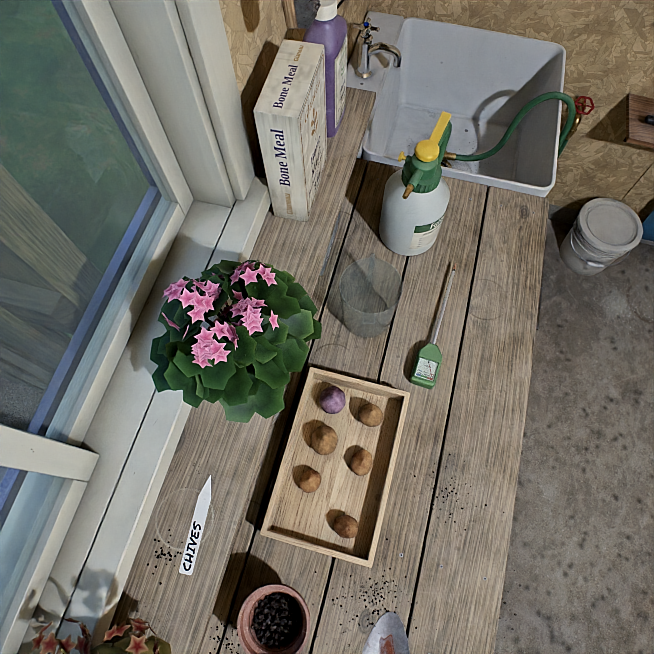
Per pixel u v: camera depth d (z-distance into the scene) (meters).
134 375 0.650
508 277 1.006
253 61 0.695
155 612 0.601
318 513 0.823
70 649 0.489
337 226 1.049
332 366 0.936
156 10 0.460
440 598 0.776
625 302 1.965
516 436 0.877
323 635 0.758
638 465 1.709
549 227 2.113
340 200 0.847
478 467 0.857
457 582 0.785
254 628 0.709
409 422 0.892
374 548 0.763
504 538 0.810
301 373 0.933
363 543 0.803
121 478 0.597
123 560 0.563
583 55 1.423
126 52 0.508
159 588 0.612
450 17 1.434
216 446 0.683
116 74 0.504
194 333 0.512
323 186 0.859
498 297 0.989
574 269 2.009
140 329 0.676
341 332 0.964
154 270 0.691
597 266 1.892
